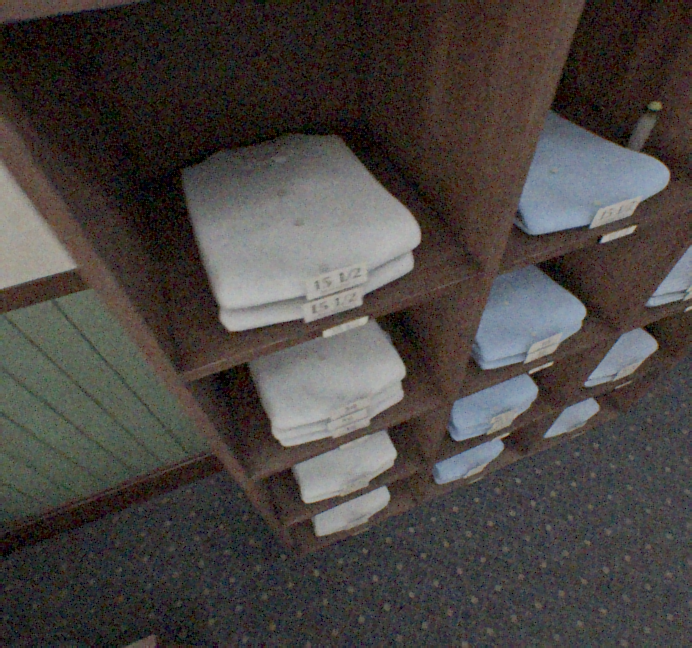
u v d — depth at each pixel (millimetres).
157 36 561
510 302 883
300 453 758
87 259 324
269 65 636
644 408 1616
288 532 1129
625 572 1296
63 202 291
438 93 509
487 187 480
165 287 546
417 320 819
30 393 938
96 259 327
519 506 1422
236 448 708
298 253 498
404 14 521
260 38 606
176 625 1259
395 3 531
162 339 445
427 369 853
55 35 443
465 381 833
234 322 478
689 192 623
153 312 447
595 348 966
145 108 617
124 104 603
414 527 1395
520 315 860
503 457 1425
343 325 503
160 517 1445
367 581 1308
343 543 1374
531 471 1490
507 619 1237
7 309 767
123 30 544
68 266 759
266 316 484
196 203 564
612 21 692
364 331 802
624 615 1232
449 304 667
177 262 574
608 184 606
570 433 1466
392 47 573
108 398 1045
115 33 543
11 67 282
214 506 1460
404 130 618
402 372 736
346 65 678
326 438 773
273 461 751
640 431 1562
